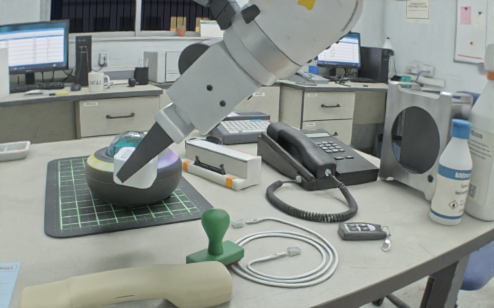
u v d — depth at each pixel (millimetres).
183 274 334
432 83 3033
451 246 459
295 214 540
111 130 1875
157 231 481
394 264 422
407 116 695
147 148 376
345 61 3083
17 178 624
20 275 351
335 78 2814
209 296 331
